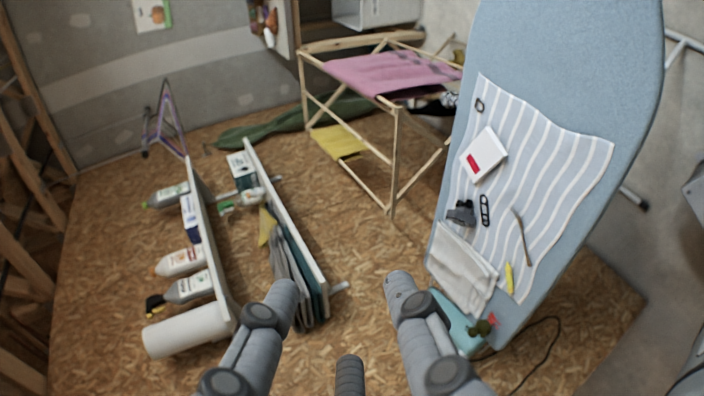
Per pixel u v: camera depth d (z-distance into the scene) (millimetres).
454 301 958
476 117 643
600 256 1278
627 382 1229
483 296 805
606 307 1084
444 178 817
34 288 1081
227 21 1818
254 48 2017
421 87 1034
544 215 564
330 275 1260
